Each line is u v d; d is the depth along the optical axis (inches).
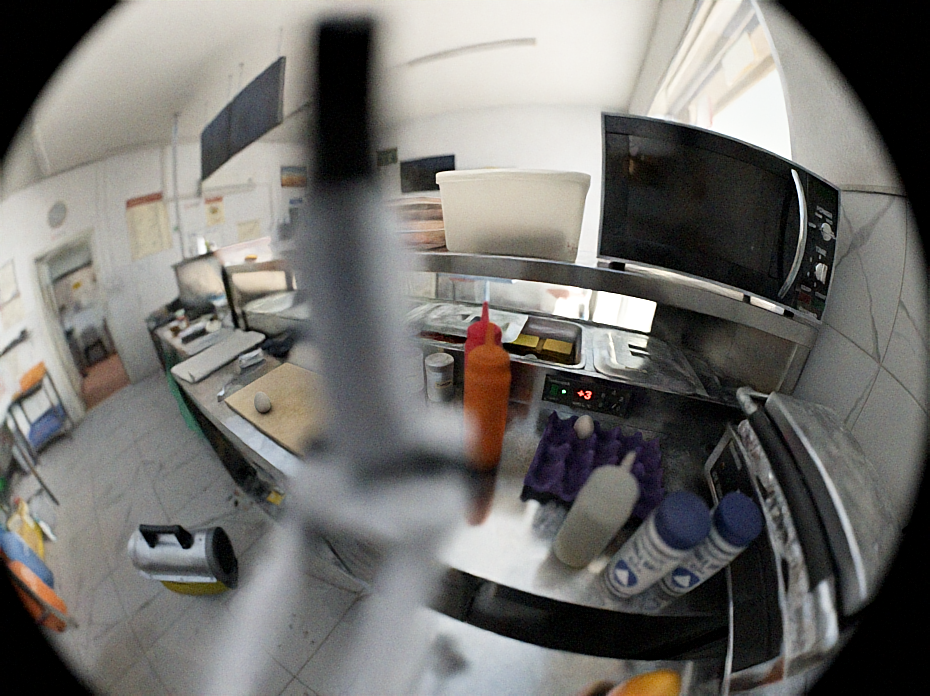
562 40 46.50
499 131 118.53
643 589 9.10
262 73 40.83
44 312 34.52
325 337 2.39
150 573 19.53
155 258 88.42
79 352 100.43
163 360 81.22
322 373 2.62
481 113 116.53
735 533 6.30
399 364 2.78
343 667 22.93
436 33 49.42
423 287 136.75
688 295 15.32
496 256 20.78
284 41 38.60
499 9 35.91
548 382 24.02
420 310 37.50
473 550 13.84
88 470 38.39
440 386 25.89
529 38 48.79
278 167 138.95
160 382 90.20
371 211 2.01
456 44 56.19
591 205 118.58
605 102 85.01
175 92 36.21
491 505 16.60
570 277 19.01
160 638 14.81
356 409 2.76
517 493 17.32
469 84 87.97
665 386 19.76
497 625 18.62
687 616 7.54
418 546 2.94
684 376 20.57
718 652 7.87
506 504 16.60
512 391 26.28
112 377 93.16
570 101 93.29
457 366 27.77
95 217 49.06
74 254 69.91
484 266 21.54
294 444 20.43
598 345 26.95
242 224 131.53
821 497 3.65
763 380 17.05
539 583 11.68
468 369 16.75
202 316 58.36
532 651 8.26
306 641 25.54
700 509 7.89
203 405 25.44
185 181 88.68
